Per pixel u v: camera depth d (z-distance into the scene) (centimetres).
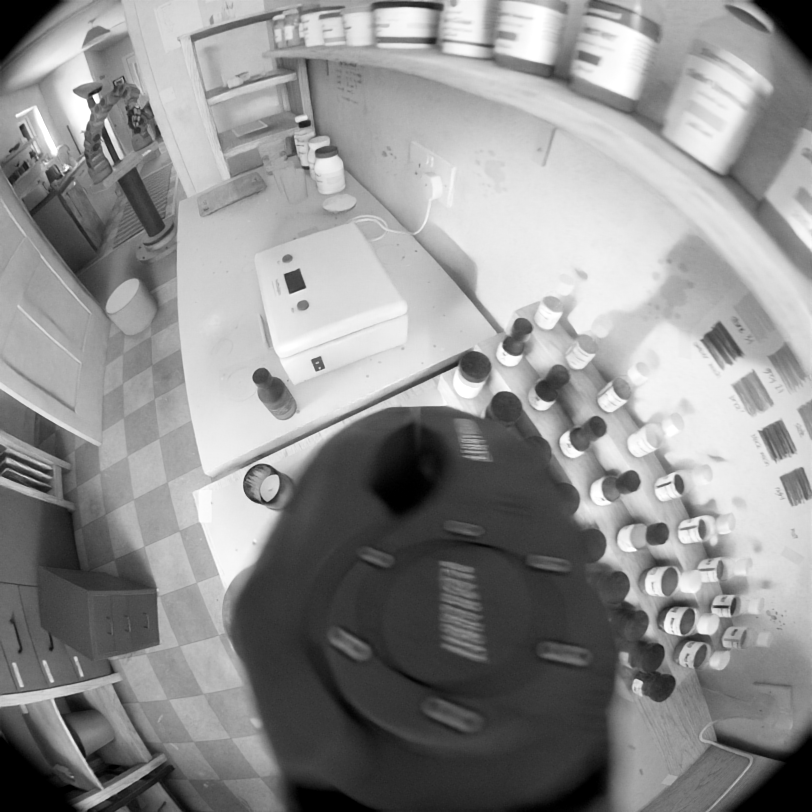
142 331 164.4
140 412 140.3
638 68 9.5
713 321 21.0
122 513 116.1
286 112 98.4
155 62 62.3
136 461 128.5
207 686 85.3
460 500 6.4
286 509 6.3
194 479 127.2
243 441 46.1
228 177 86.9
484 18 14.7
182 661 89.0
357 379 51.1
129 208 247.6
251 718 81.0
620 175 22.8
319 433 47.1
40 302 93.0
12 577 48.7
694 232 18.9
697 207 8.5
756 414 18.8
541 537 5.2
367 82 49.9
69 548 94.7
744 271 7.8
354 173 83.6
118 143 227.5
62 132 148.1
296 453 45.6
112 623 67.5
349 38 26.9
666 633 25.8
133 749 47.9
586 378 36.6
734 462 22.6
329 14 25.9
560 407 39.8
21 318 77.5
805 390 12.9
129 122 79.9
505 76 13.8
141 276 188.8
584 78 12.3
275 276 47.1
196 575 108.4
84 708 50.4
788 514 15.6
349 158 81.1
